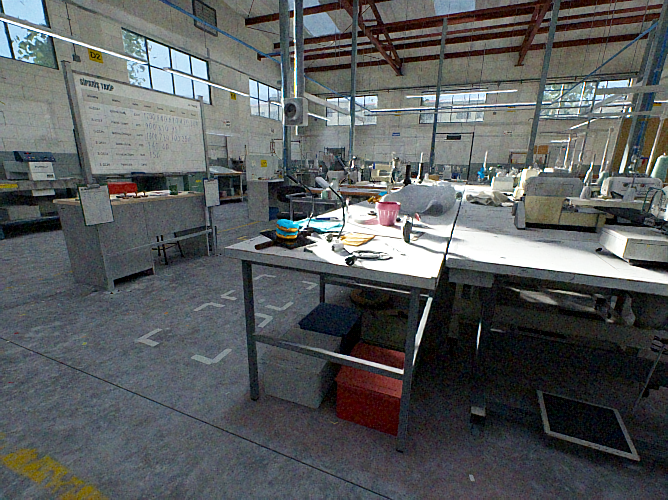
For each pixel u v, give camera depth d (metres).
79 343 1.977
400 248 1.338
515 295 2.832
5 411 1.439
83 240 2.791
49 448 1.260
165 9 6.974
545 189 1.723
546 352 1.498
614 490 1.136
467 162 9.106
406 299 2.706
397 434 1.337
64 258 3.639
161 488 1.114
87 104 2.406
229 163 9.406
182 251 3.983
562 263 1.132
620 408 1.524
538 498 1.104
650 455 1.189
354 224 1.843
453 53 10.510
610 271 1.054
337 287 2.939
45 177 4.714
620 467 1.224
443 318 2.384
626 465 1.233
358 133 12.529
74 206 2.717
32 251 3.886
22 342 1.976
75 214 2.740
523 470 1.205
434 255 1.245
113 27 6.054
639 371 1.371
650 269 1.083
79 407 1.470
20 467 1.181
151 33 2.337
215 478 1.153
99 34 5.849
